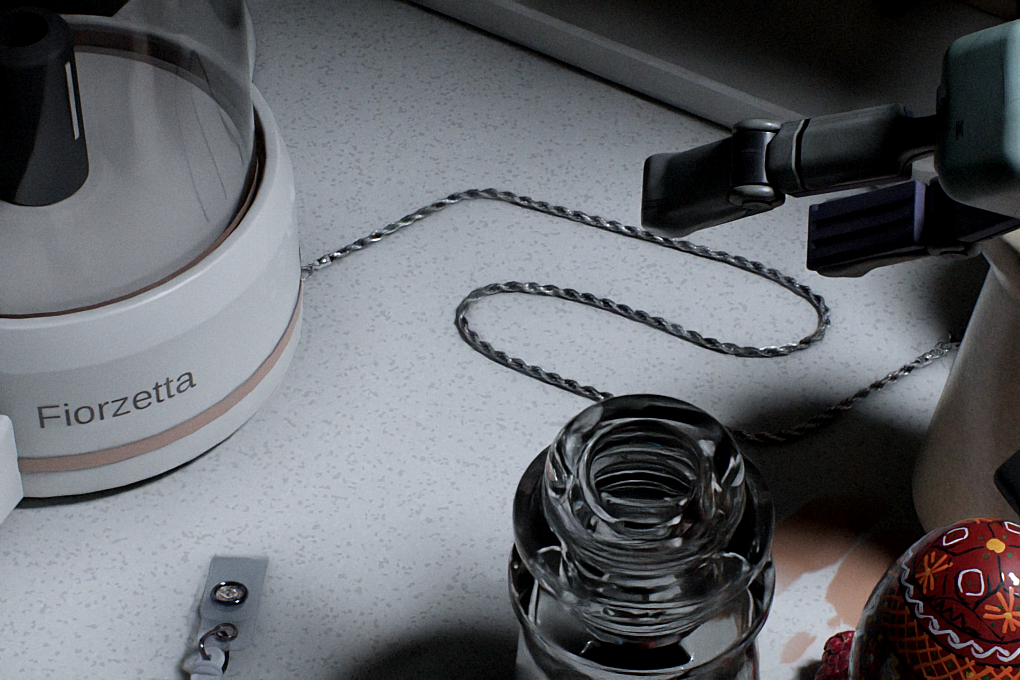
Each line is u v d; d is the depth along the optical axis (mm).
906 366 873
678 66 951
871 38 978
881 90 959
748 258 910
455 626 806
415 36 989
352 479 846
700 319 891
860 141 624
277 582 818
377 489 843
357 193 933
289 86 971
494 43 986
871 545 825
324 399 868
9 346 798
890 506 836
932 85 961
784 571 819
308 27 993
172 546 828
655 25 984
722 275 905
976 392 778
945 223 672
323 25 994
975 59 597
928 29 981
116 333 802
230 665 797
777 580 816
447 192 933
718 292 900
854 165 625
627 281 903
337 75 975
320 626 807
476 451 853
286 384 873
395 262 910
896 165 619
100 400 813
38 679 794
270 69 977
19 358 800
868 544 825
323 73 976
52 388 806
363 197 932
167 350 812
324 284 903
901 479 844
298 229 921
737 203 646
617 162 943
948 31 981
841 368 876
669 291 900
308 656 799
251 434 859
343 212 927
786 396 868
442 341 885
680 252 912
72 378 805
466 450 853
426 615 809
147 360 810
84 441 821
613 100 965
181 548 827
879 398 867
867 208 689
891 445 853
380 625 807
